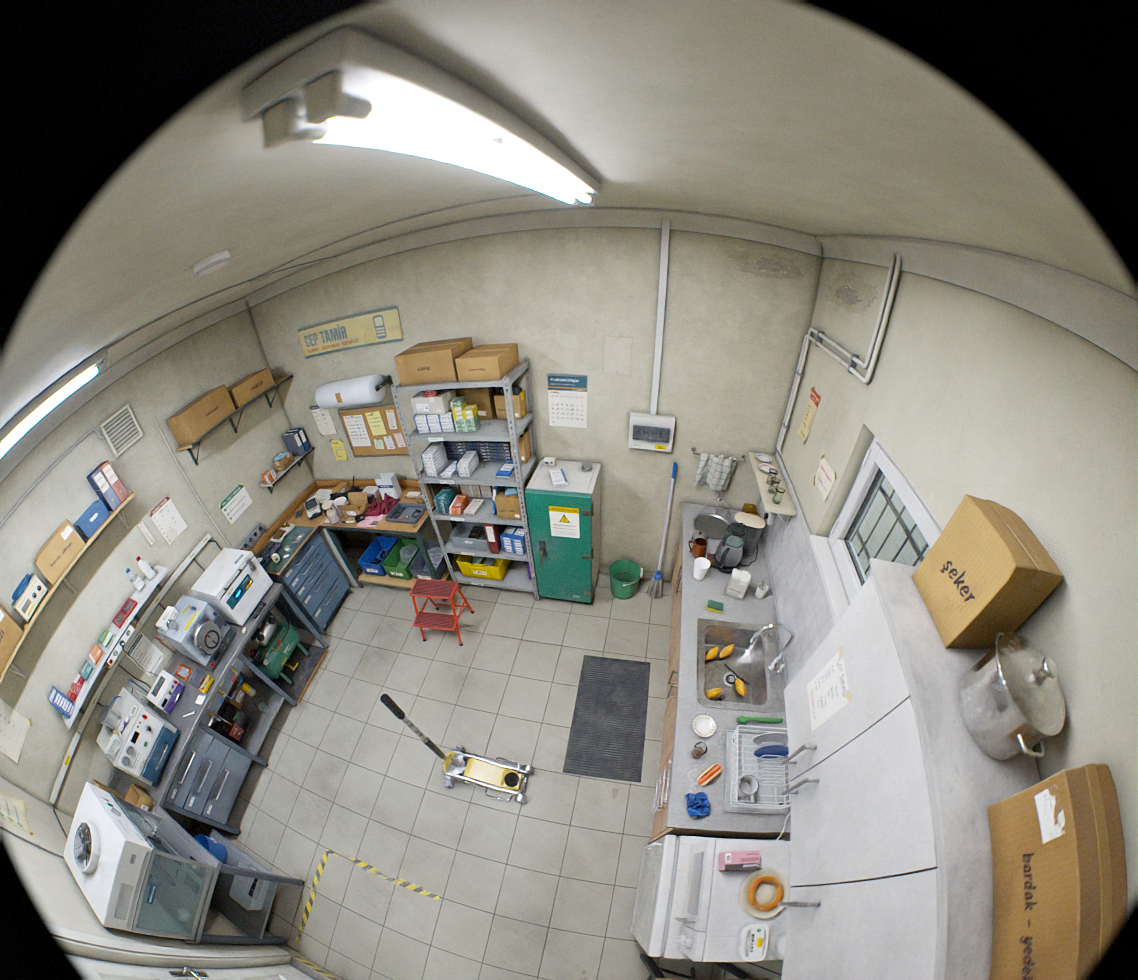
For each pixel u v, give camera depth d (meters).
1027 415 0.444
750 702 1.947
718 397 2.174
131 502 1.410
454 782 2.353
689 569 2.361
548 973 1.561
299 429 2.721
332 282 1.799
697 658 1.943
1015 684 0.366
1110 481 0.250
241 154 0.141
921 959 0.282
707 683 2.035
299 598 2.746
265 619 2.468
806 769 0.912
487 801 2.277
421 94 0.147
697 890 1.156
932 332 0.726
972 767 0.409
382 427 2.709
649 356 2.066
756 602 2.181
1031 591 0.413
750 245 1.433
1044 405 0.387
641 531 3.129
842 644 0.858
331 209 0.570
